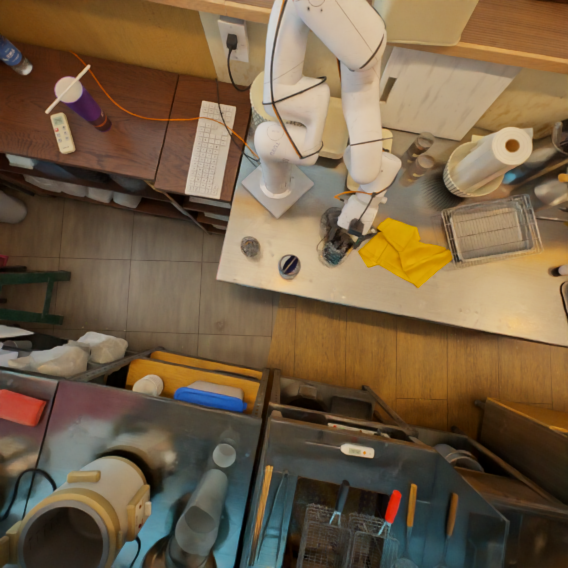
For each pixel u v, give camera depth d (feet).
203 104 3.464
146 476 3.226
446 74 2.792
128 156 3.475
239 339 5.923
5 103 3.520
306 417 3.745
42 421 3.268
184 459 3.237
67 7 2.974
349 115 2.169
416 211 3.424
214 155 3.422
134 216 6.099
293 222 3.417
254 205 3.431
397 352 5.901
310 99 2.110
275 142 2.375
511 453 4.689
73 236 6.072
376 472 3.225
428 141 3.195
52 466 3.235
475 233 3.402
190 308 5.967
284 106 2.165
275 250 3.395
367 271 3.377
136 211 6.106
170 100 3.521
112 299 5.981
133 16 2.920
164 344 5.918
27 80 3.539
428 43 2.438
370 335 5.925
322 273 3.376
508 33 2.456
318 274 3.375
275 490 3.213
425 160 3.179
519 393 5.842
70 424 3.265
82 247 6.056
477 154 2.870
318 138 2.319
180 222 6.088
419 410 5.822
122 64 3.553
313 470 3.227
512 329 3.329
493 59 2.517
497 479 3.920
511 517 3.970
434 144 3.479
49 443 3.252
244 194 3.441
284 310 5.962
